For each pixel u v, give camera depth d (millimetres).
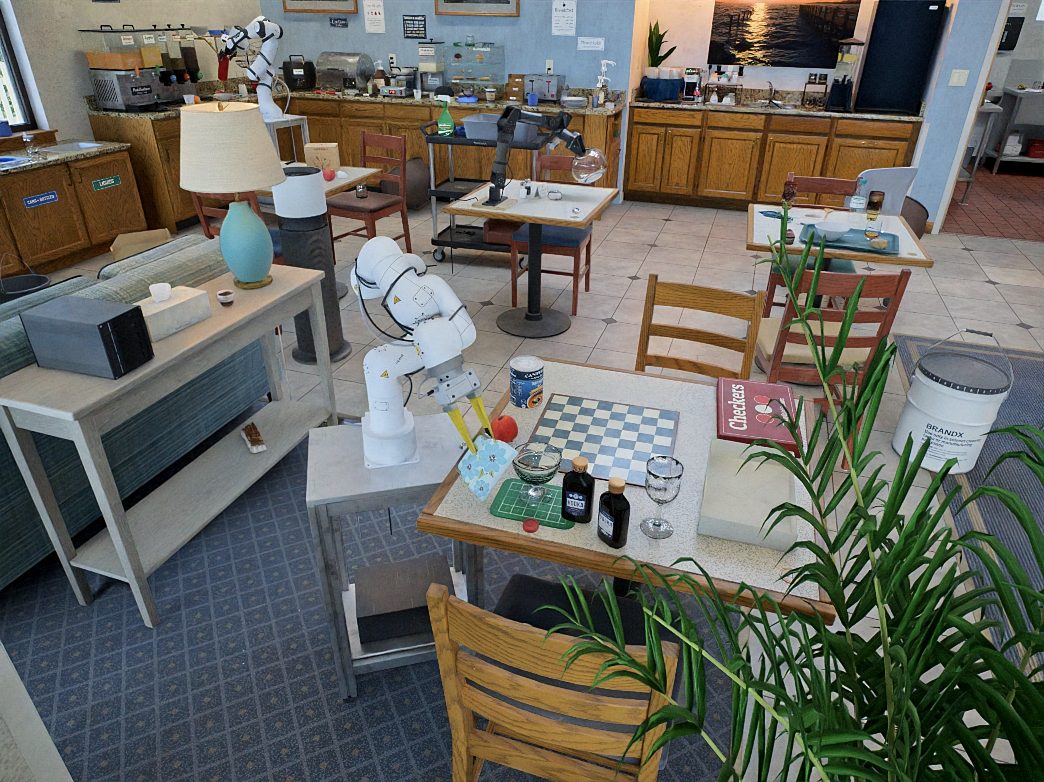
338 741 1764
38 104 4973
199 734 1776
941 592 754
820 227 3152
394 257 1374
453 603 1059
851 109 5961
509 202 3573
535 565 2329
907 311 4347
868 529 616
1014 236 5841
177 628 2075
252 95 6257
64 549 2031
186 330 2099
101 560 2060
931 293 4631
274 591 2210
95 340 1765
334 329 3593
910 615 743
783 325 2565
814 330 2886
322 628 2082
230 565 2310
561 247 4026
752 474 1533
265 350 2786
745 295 2216
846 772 576
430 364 1334
